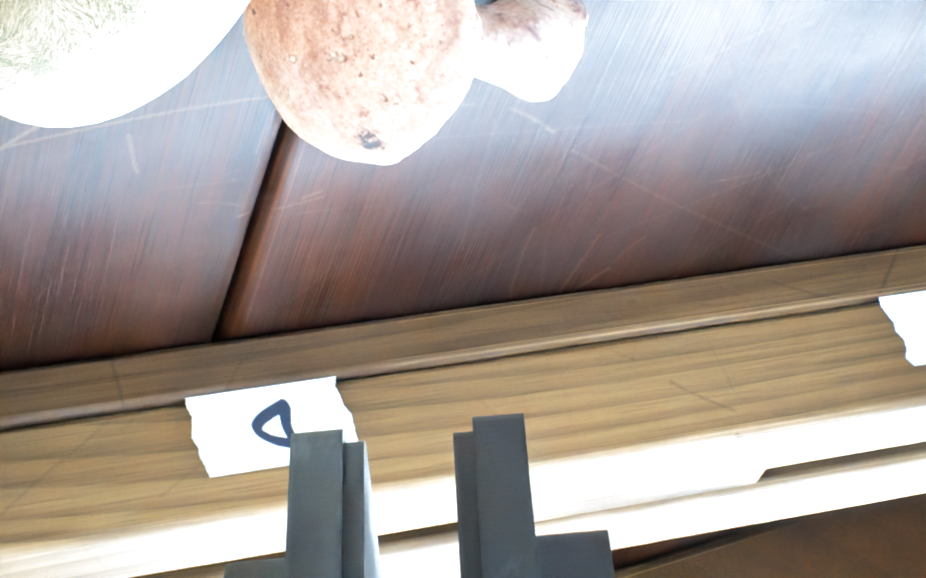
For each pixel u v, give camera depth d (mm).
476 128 427
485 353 469
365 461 251
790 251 498
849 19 436
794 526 600
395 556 468
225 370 452
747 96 446
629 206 464
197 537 437
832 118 461
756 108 450
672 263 487
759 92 446
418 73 354
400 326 467
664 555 598
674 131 448
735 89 443
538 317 476
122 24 298
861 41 443
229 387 450
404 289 463
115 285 432
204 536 437
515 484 241
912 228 506
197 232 426
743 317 489
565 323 477
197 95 395
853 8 434
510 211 453
